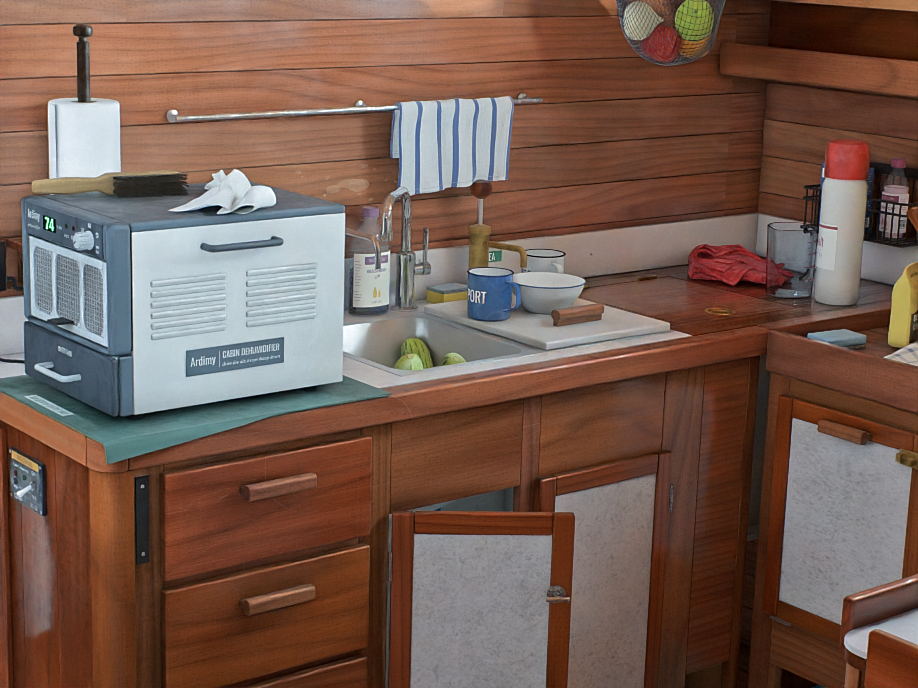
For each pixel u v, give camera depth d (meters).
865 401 3.304
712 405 3.434
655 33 3.629
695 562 3.495
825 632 3.422
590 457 3.258
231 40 3.246
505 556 3.001
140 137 3.173
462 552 2.995
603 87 3.830
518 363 3.136
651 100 3.926
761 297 3.747
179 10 3.170
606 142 3.868
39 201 2.786
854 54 3.929
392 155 3.480
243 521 2.785
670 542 3.438
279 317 2.813
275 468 2.802
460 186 3.560
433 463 3.029
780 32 4.085
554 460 3.203
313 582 2.894
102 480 2.641
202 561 2.752
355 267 3.430
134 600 2.690
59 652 2.839
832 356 3.331
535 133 3.739
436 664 3.039
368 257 3.426
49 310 2.813
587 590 3.300
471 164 3.571
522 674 3.052
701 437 3.433
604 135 3.860
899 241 3.826
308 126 3.387
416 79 3.521
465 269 3.676
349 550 2.929
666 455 3.352
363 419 2.883
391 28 3.459
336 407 2.845
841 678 3.432
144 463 2.646
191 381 2.738
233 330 2.767
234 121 3.285
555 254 3.624
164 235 2.658
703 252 3.973
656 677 3.460
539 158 3.759
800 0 3.823
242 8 3.248
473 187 3.590
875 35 3.878
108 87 3.115
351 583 2.944
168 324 2.689
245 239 2.747
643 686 3.450
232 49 3.251
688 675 3.739
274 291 2.795
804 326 3.522
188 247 2.688
